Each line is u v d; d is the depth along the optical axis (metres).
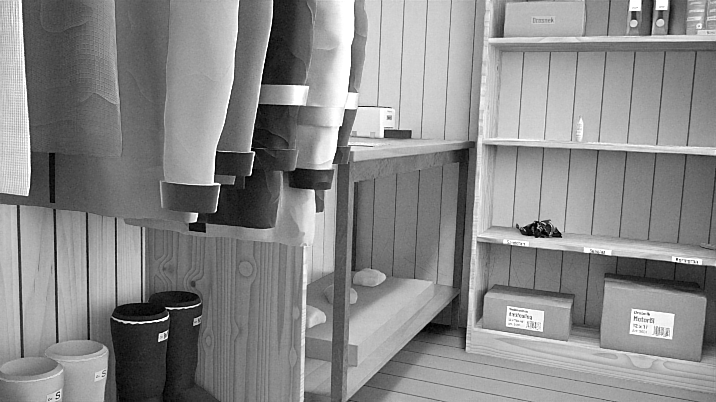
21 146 0.755
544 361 2.619
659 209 2.705
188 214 1.011
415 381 2.416
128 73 1.017
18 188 0.764
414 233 3.126
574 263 2.857
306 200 1.395
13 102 0.753
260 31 1.057
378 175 1.925
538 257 2.913
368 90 3.144
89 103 0.877
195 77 0.948
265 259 1.713
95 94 0.873
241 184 1.277
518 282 2.959
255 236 1.440
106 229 1.717
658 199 2.703
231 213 1.305
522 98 2.872
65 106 0.899
